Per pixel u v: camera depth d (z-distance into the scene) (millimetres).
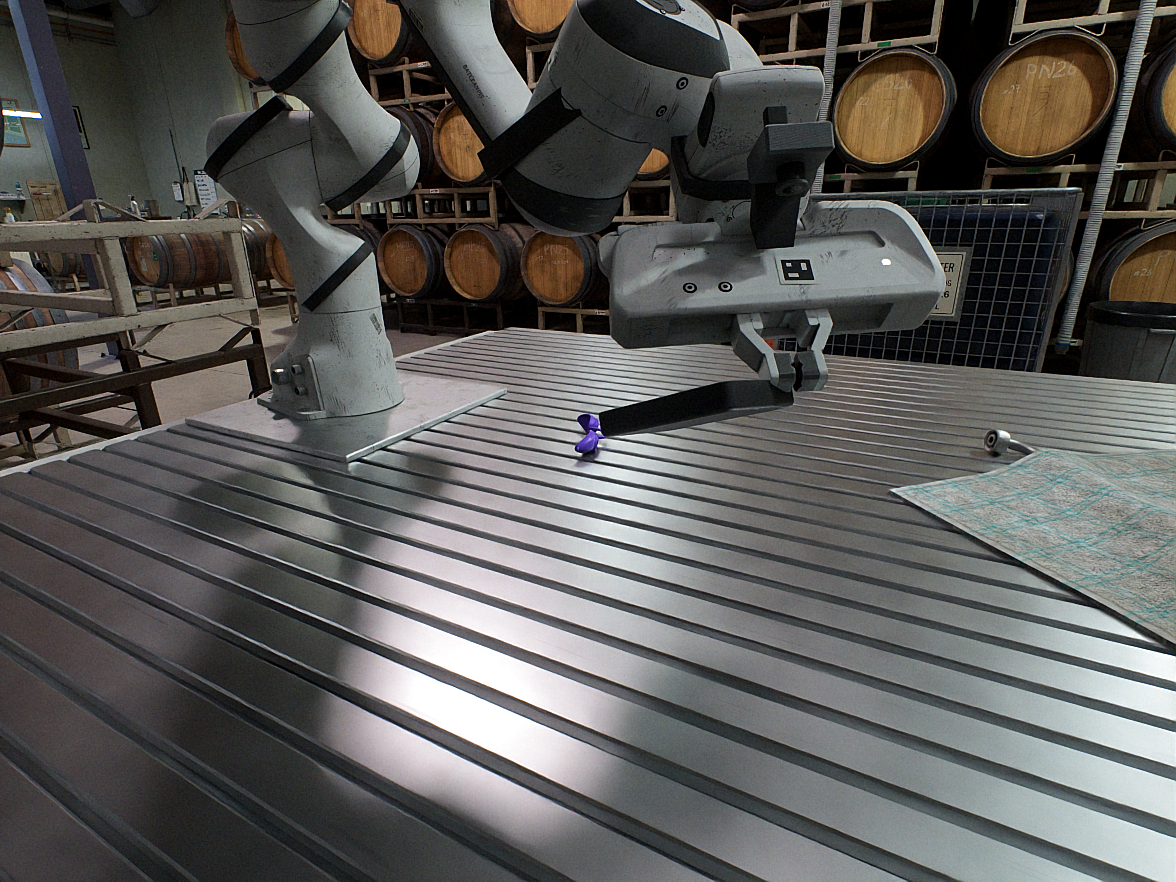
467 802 319
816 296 370
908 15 3756
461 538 572
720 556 534
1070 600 472
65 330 1521
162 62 10377
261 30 667
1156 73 3054
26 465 769
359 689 395
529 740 355
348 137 767
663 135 445
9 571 535
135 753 352
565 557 543
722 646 426
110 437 1839
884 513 601
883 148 3624
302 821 311
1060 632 433
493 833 303
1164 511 546
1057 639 426
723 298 370
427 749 350
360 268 849
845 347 2697
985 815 306
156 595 498
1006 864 284
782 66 366
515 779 343
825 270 380
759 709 373
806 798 317
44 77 4385
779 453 754
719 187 404
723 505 633
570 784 327
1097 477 618
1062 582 482
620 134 433
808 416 873
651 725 363
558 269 4832
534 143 455
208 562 542
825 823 304
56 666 421
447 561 536
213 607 480
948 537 556
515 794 323
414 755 347
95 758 349
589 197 476
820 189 3819
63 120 4514
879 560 533
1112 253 3360
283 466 741
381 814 313
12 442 3228
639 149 451
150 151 11228
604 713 373
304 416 867
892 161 3576
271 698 389
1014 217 2316
